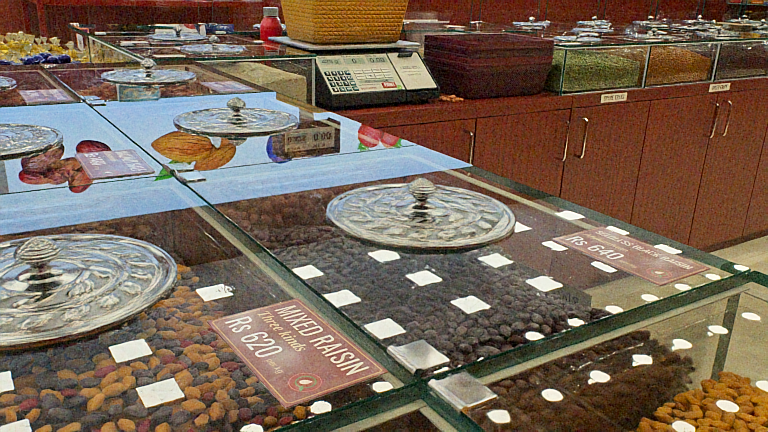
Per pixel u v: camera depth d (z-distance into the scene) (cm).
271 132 87.5
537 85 221.2
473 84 207.4
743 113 282.5
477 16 579.9
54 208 72.6
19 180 75.1
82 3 358.7
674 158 266.1
